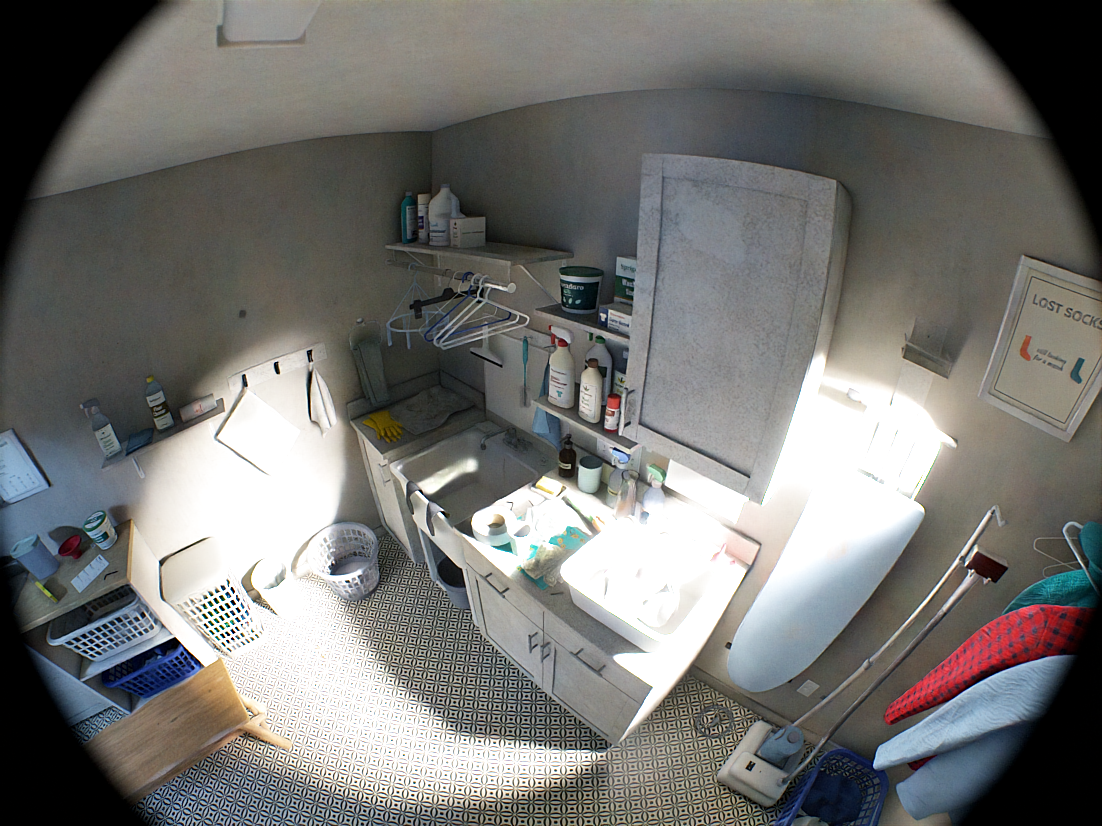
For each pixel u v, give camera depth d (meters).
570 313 1.369
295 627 1.886
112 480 1.151
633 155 1.154
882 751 0.590
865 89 0.516
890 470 0.839
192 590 1.298
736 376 0.885
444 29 0.545
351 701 1.567
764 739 1.287
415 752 1.389
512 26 0.560
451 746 1.448
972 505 0.701
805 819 0.913
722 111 0.883
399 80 0.847
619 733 1.316
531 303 1.751
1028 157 0.366
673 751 1.429
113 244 0.889
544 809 1.190
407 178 1.849
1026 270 0.449
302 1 0.267
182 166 0.988
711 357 0.916
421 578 2.358
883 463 0.852
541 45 0.676
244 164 1.205
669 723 1.571
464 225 1.569
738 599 1.468
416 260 2.113
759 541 1.325
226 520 1.741
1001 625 0.455
